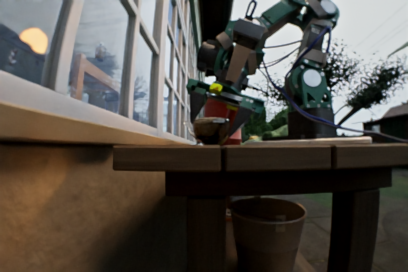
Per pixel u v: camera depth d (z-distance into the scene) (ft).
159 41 2.224
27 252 0.366
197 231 0.975
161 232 1.740
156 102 2.167
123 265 0.916
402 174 12.507
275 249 1.501
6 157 0.343
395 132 16.207
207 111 2.340
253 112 1.146
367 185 0.995
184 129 4.566
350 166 0.651
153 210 1.519
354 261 0.945
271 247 1.504
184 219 3.340
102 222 0.762
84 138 0.623
